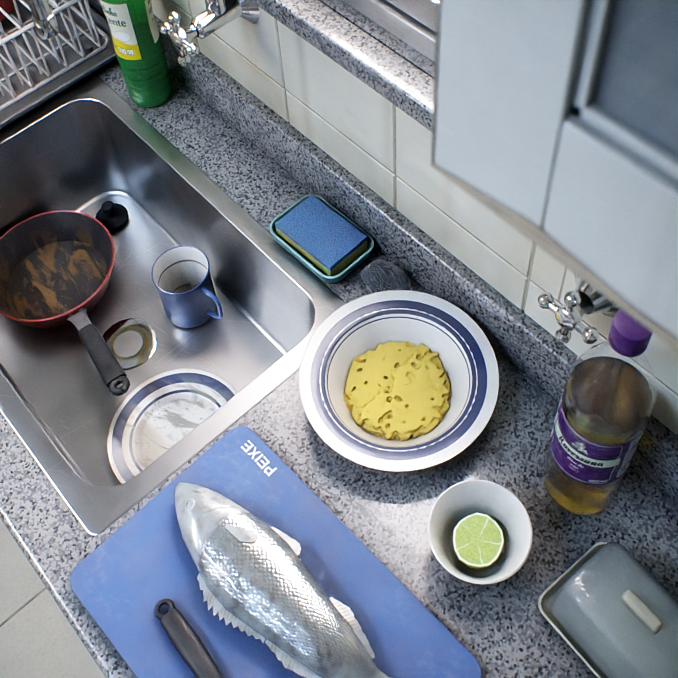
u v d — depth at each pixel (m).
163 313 1.254
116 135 1.285
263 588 0.799
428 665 0.788
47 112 1.251
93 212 1.373
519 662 0.794
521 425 0.926
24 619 1.763
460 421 0.895
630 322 0.677
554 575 0.836
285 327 1.157
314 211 1.075
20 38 1.347
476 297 0.949
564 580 0.825
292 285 1.062
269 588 0.798
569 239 0.299
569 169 0.279
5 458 0.946
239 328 1.230
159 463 0.928
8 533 1.868
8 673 1.706
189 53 0.967
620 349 0.683
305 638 0.777
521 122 0.284
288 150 1.113
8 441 0.958
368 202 1.023
